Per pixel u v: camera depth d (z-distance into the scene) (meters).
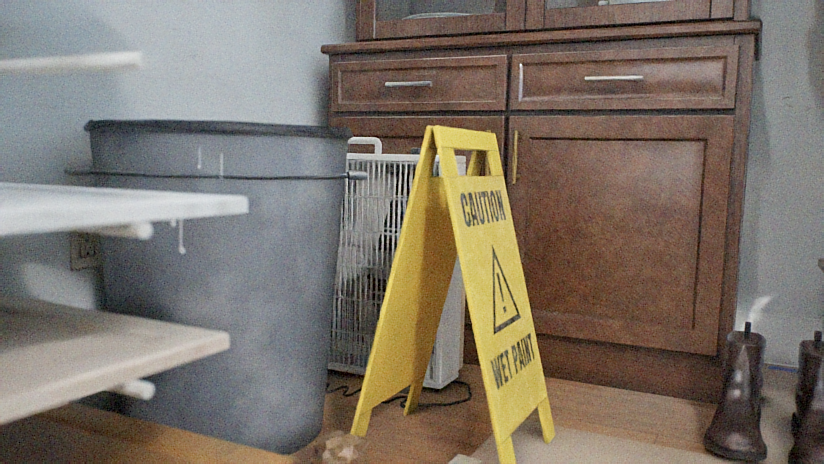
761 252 1.933
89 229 0.725
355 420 1.249
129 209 0.689
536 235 1.722
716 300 1.547
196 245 1.120
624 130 1.605
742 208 1.621
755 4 1.891
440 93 1.800
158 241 1.124
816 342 1.423
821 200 1.860
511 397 1.206
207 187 1.105
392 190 1.683
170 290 1.135
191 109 1.621
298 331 1.226
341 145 1.270
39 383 0.648
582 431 1.406
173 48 1.559
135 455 0.917
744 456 1.259
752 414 1.347
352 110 1.917
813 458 1.208
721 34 1.516
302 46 1.992
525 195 1.723
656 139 1.580
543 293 1.722
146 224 0.698
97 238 1.405
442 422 1.438
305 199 1.189
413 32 1.938
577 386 1.693
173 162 1.097
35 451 0.921
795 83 1.864
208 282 1.132
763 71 1.895
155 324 0.883
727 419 1.341
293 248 1.188
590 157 1.645
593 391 1.659
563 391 1.653
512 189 1.734
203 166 1.098
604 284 1.655
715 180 1.529
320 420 1.352
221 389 1.168
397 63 1.845
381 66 1.867
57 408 1.071
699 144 1.545
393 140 1.879
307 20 2.005
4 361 0.719
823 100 1.839
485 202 1.265
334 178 1.255
